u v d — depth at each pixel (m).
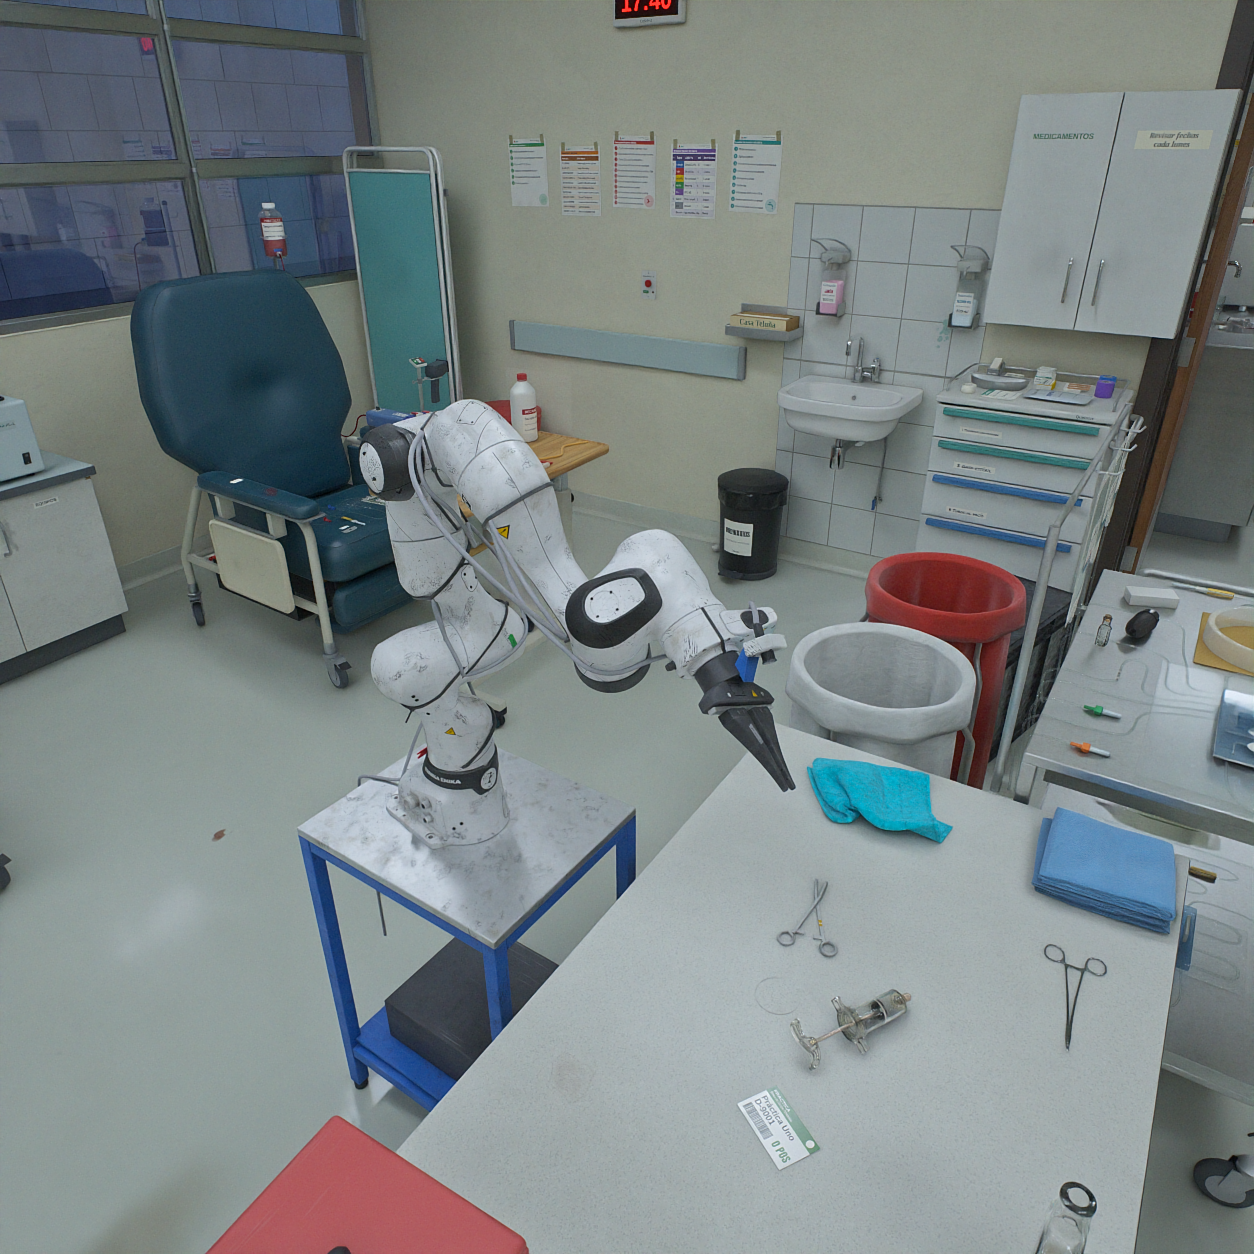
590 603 1.053
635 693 3.252
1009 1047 1.126
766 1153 1.010
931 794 1.559
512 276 4.503
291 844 2.564
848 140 3.444
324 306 4.545
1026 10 3.002
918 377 3.642
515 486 1.129
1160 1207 1.687
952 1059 1.112
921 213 3.403
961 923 1.304
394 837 1.569
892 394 3.602
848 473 3.960
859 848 1.442
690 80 3.670
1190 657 1.785
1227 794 1.414
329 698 3.231
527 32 3.962
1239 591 2.064
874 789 1.516
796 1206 0.960
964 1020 1.161
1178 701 1.646
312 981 2.147
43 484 3.186
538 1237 0.934
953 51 3.155
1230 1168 1.651
